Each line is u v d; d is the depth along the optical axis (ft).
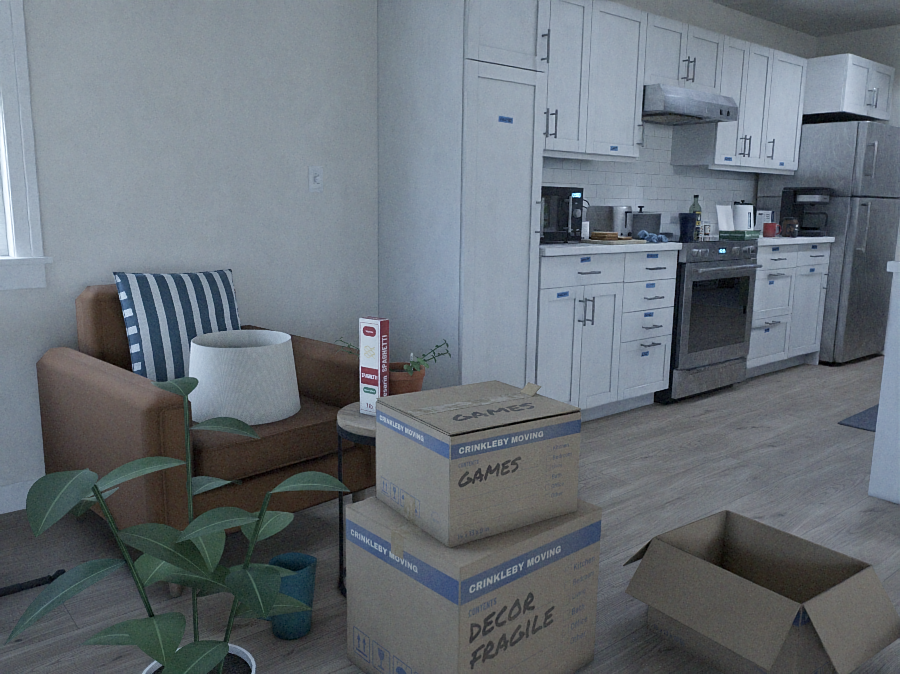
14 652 6.011
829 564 6.155
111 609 6.662
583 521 5.635
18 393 8.602
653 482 9.920
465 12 9.496
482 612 5.000
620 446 11.388
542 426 5.366
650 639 6.319
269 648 6.114
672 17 15.345
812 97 17.030
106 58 8.683
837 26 18.135
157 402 6.312
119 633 4.588
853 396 14.643
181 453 6.437
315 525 8.452
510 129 10.237
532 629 5.399
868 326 17.862
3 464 8.610
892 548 8.084
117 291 8.317
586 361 11.990
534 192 10.676
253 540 4.334
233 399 7.194
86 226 8.807
